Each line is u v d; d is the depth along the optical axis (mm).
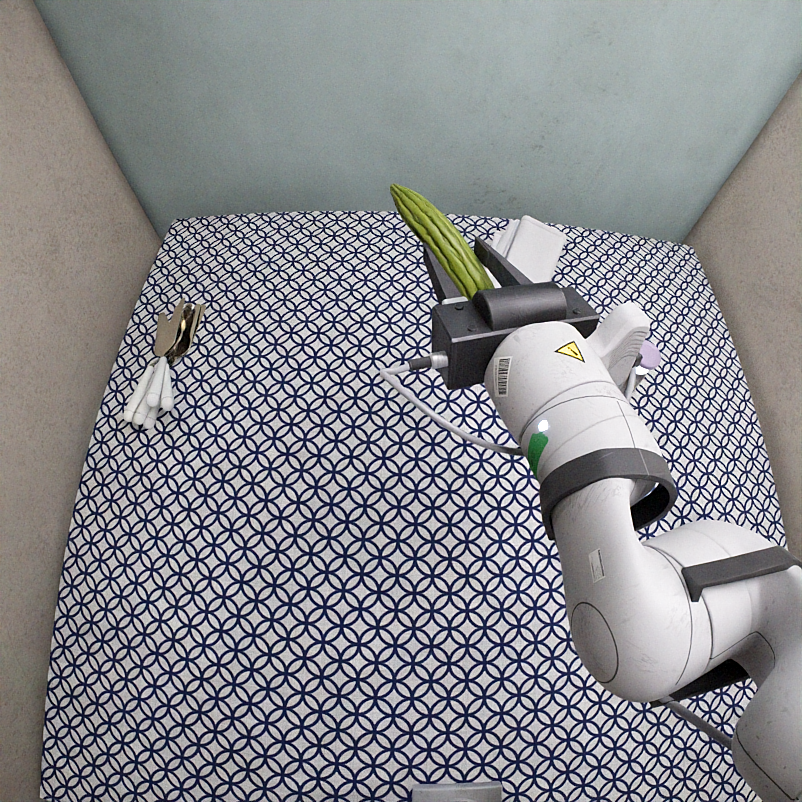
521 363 236
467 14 530
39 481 631
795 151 549
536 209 927
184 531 577
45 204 588
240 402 667
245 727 466
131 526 575
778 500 642
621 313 242
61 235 646
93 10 464
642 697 132
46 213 596
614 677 138
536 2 498
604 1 477
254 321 734
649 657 128
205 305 727
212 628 521
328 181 876
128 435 637
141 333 723
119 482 603
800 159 541
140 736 445
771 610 126
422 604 547
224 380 684
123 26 502
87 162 676
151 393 582
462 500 610
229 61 598
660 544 162
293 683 496
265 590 548
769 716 85
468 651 520
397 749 462
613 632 140
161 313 736
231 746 452
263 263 794
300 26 550
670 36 506
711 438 657
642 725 466
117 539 565
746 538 149
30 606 573
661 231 939
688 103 614
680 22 479
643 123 676
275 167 834
